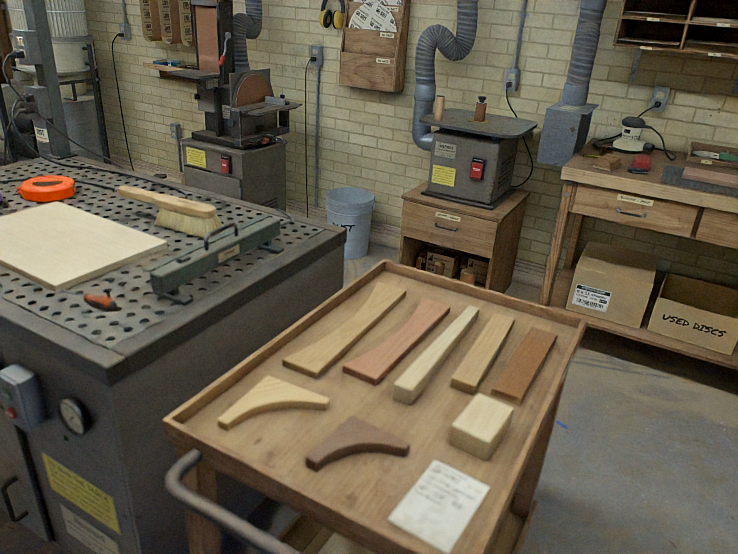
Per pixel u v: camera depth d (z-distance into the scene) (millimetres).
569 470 2010
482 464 963
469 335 1326
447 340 1240
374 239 3703
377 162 3510
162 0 3683
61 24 3788
